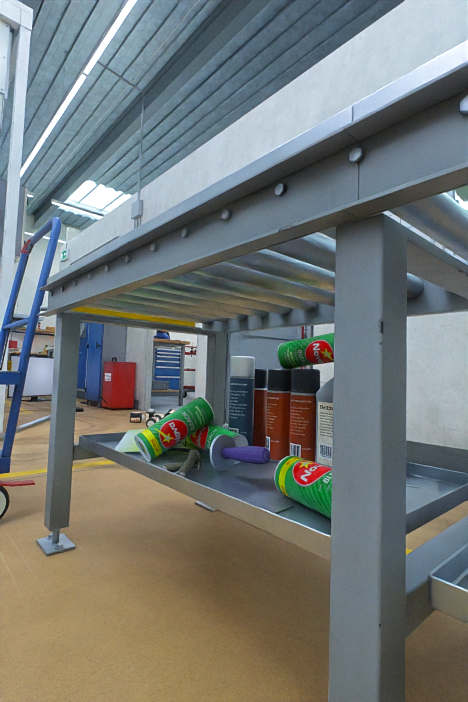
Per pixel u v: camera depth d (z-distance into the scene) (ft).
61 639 2.133
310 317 3.575
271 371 2.933
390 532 1.088
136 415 11.176
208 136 23.889
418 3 7.449
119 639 2.149
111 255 2.450
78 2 15.234
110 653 2.040
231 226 1.633
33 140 24.877
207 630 2.249
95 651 2.051
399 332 1.157
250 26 16.222
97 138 24.211
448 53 0.963
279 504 1.936
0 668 1.912
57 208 32.243
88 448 3.110
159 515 4.032
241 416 3.089
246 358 3.125
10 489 4.723
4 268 8.788
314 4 15.163
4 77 9.045
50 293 3.518
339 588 1.134
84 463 6.149
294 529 1.495
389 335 1.115
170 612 2.407
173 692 1.804
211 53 16.105
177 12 15.535
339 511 1.151
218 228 1.701
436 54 7.123
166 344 16.779
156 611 2.413
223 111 21.562
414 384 7.037
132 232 2.267
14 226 8.946
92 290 2.795
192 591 2.648
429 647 2.163
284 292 2.798
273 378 2.913
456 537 1.634
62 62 18.447
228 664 1.990
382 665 1.040
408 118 1.072
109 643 2.115
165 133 23.724
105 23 16.292
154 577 2.812
